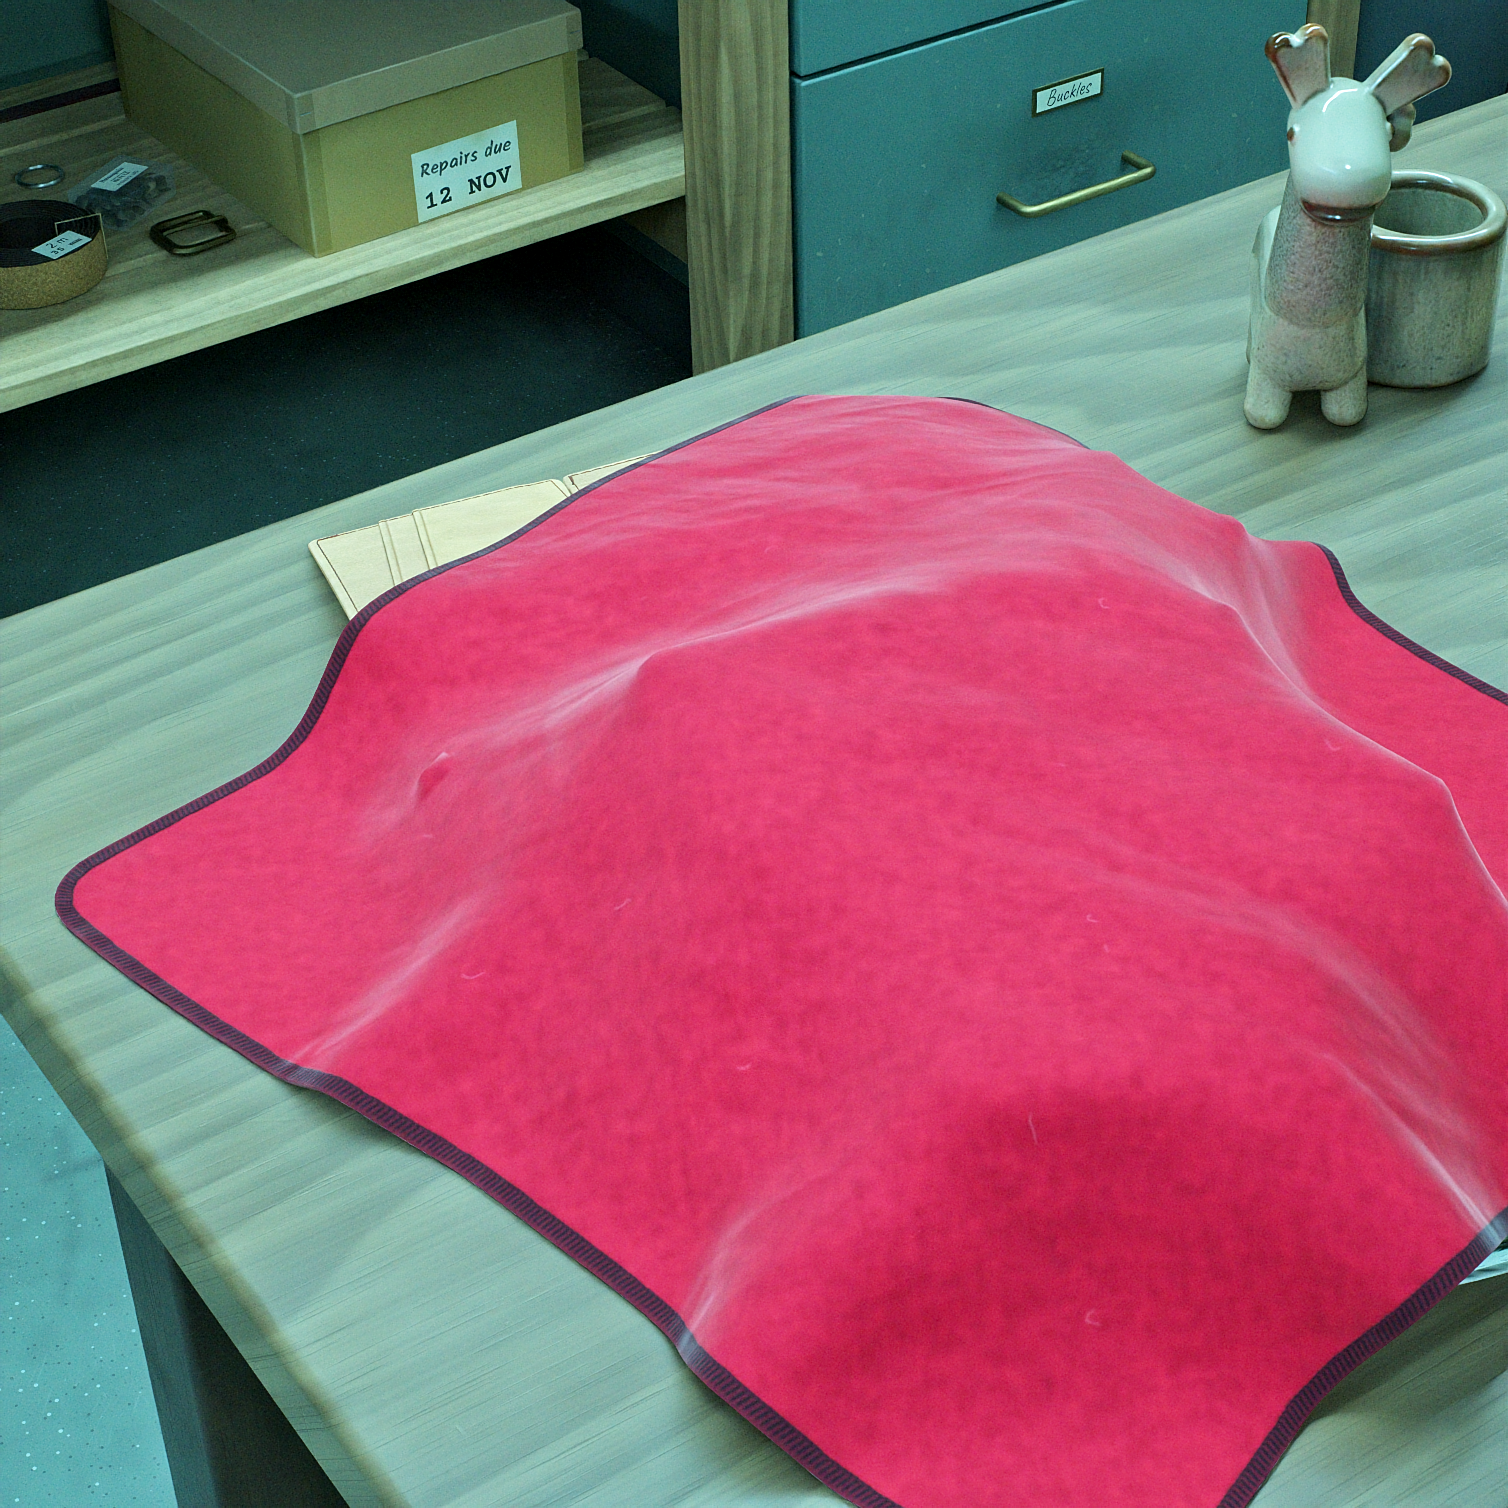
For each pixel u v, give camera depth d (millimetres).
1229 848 672
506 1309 655
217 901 769
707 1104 660
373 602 819
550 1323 652
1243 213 1070
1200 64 2423
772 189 2241
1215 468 930
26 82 2492
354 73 2109
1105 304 1017
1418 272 939
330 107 2104
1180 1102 617
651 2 2337
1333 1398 629
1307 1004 635
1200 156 2476
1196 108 2446
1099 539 774
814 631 731
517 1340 648
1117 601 743
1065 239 2435
